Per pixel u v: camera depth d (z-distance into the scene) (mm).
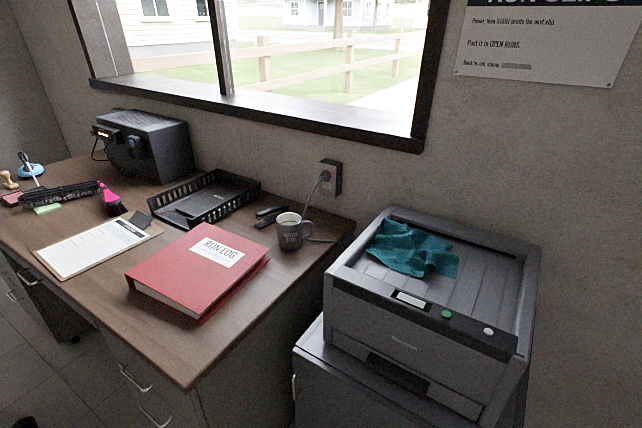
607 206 779
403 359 717
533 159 819
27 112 2121
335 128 1055
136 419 1324
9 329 1694
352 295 720
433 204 1017
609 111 704
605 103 702
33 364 1527
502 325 652
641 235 767
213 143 1463
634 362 898
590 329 924
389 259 819
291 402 1200
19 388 1429
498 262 819
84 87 1864
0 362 1534
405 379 706
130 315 820
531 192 854
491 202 920
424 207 1038
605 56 668
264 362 937
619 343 898
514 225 913
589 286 876
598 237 816
